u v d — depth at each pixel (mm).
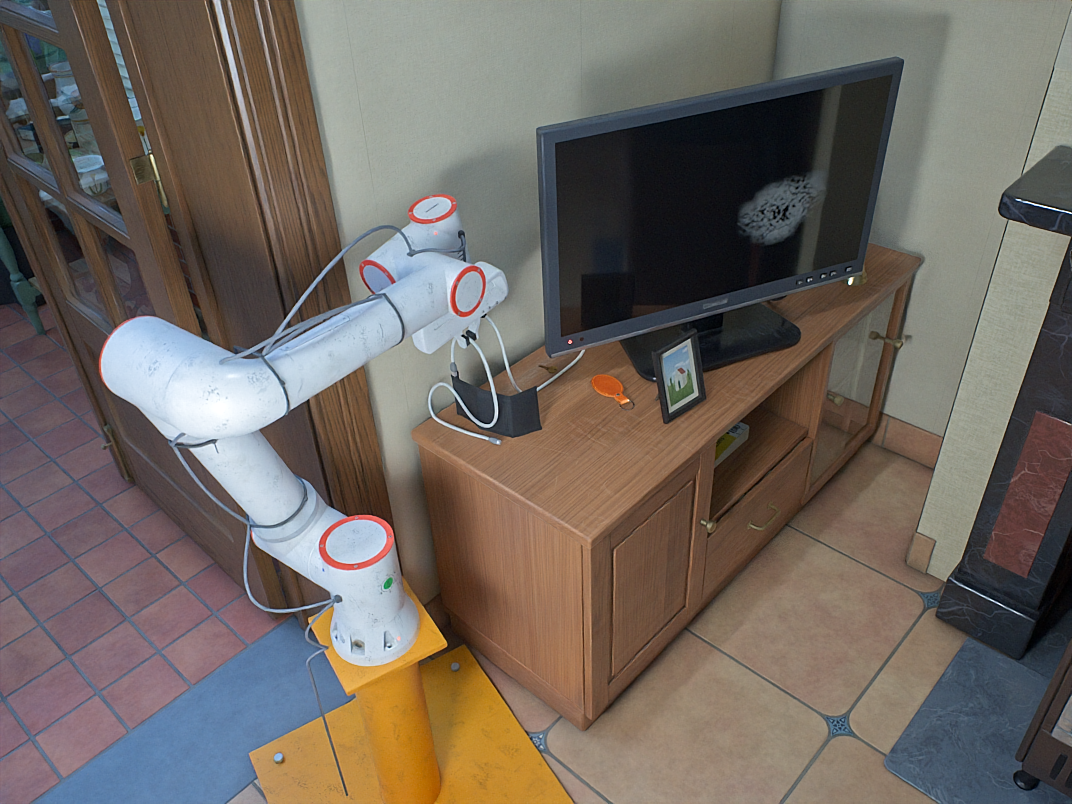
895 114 2152
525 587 1791
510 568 1797
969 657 2040
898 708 1953
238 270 1516
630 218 1710
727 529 2019
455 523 1869
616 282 1781
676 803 1809
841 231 1929
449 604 2081
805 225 1882
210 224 1506
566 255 1702
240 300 1568
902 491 2476
